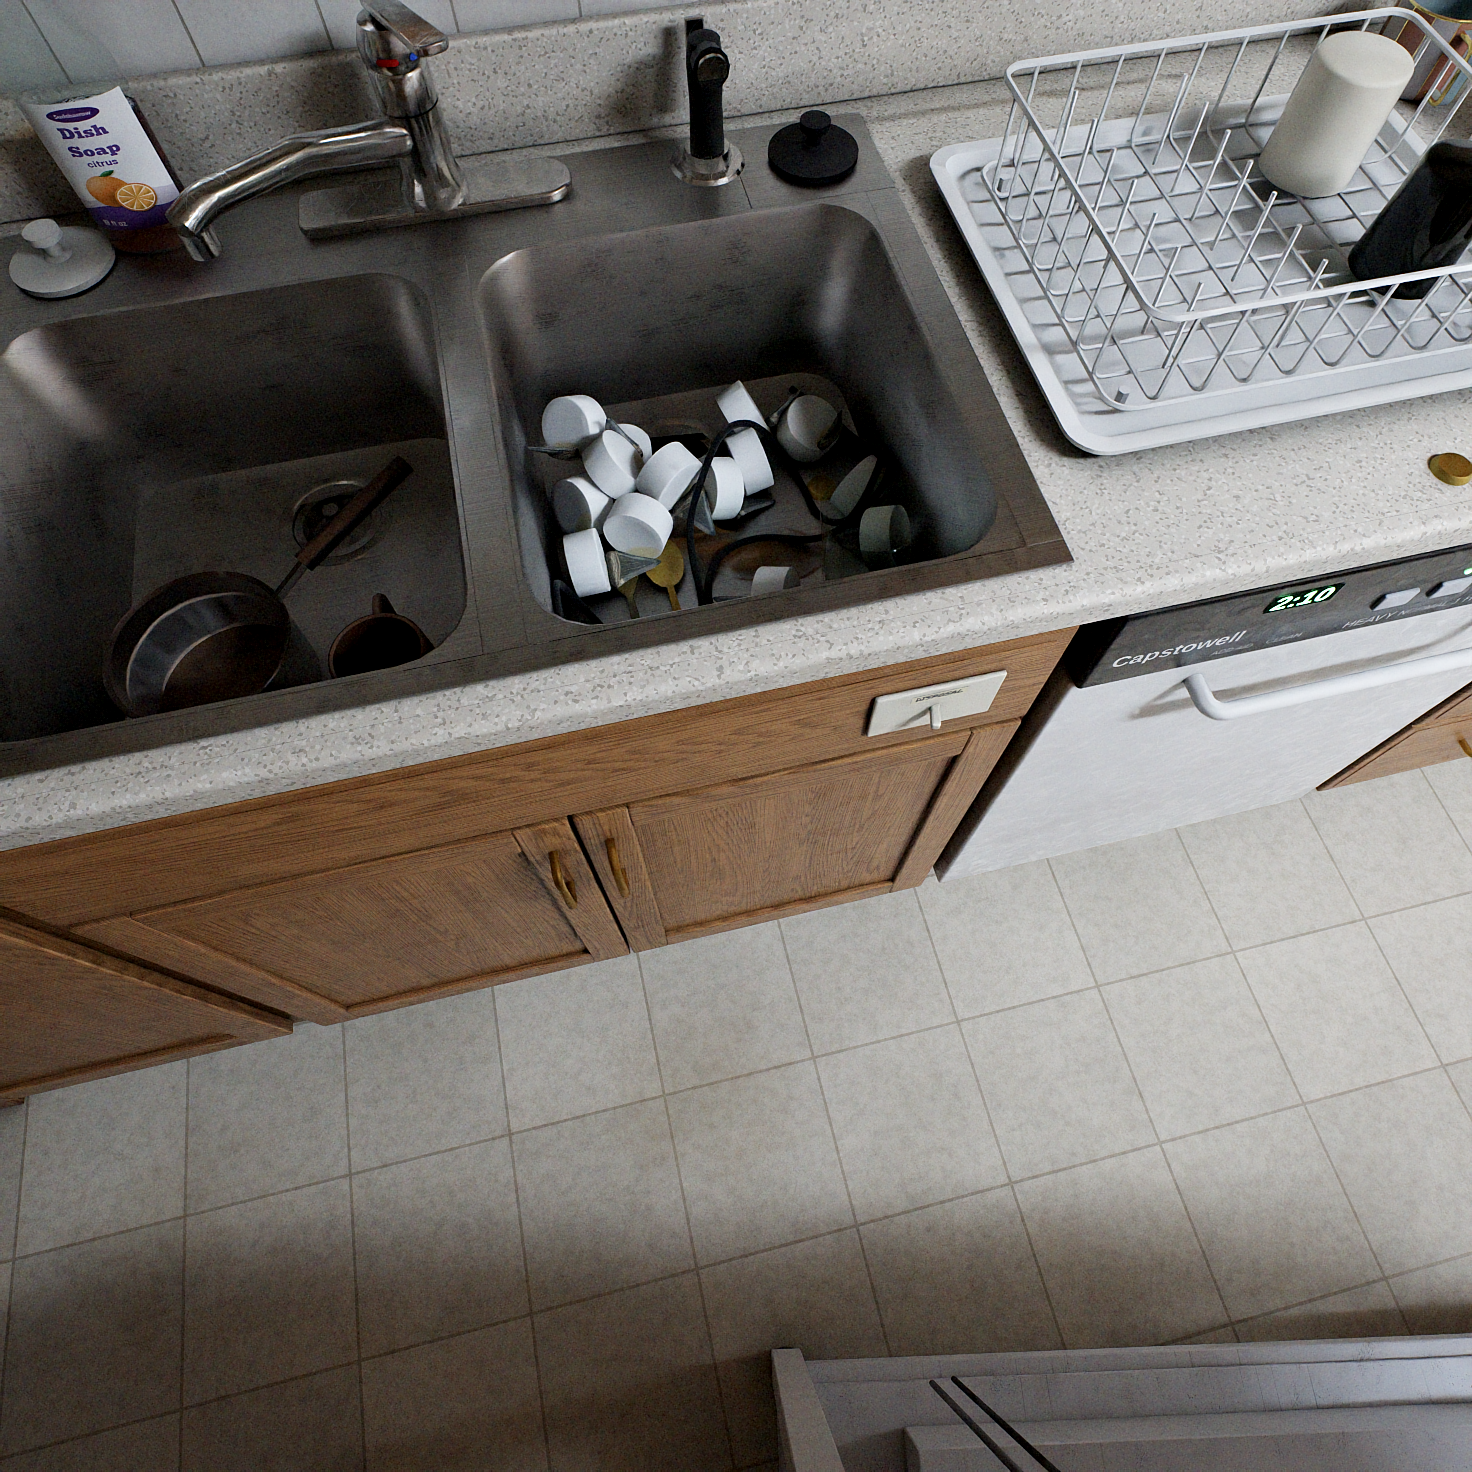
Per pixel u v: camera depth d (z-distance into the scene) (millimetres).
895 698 768
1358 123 783
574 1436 1205
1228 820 1574
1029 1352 1152
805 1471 711
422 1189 1330
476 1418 1214
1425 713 1232
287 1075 1397
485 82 846
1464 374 750
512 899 1038
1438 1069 1401
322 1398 1223
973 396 762
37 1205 1321
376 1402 1221
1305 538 704
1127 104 938
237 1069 1400
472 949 1173
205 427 919
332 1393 1225
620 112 896
